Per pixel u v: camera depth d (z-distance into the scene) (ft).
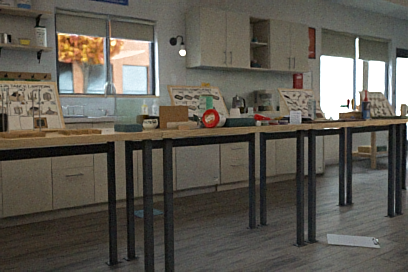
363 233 9.735
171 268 6.919
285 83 19.436
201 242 9.259
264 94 17.389
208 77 16.703
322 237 9.481
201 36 15.143
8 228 10.622
